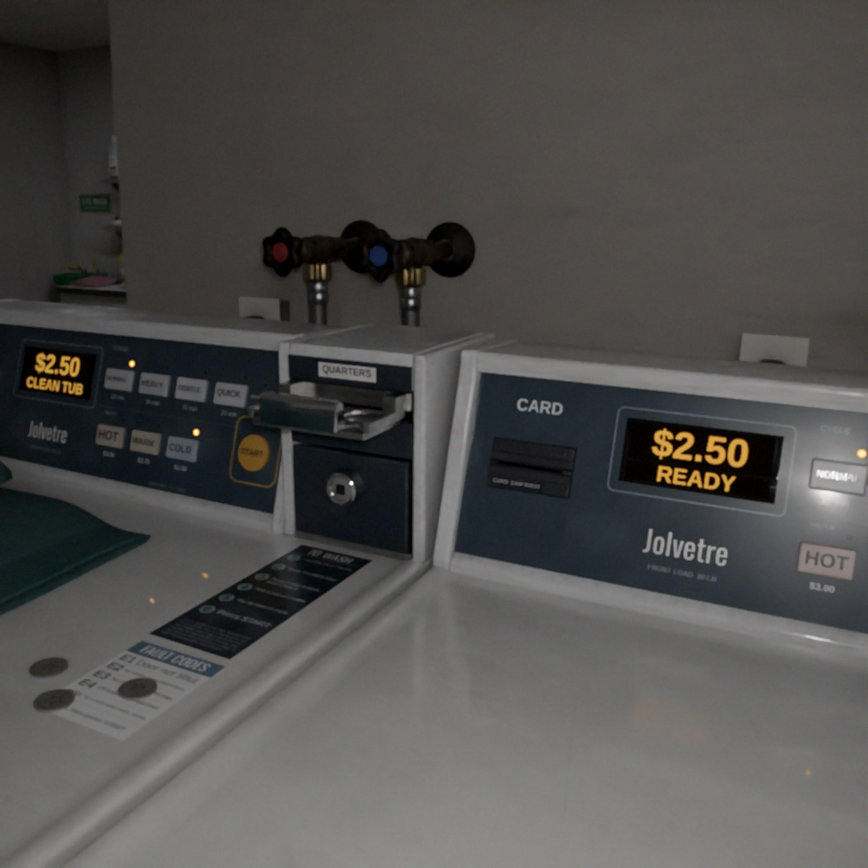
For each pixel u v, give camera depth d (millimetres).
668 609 622
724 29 865
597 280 988
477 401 706
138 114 1234
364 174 1091
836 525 584
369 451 710
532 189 997
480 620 618
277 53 1107
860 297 867
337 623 604
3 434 949
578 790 435
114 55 1230
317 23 1071
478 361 695
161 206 1254
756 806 423
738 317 926
